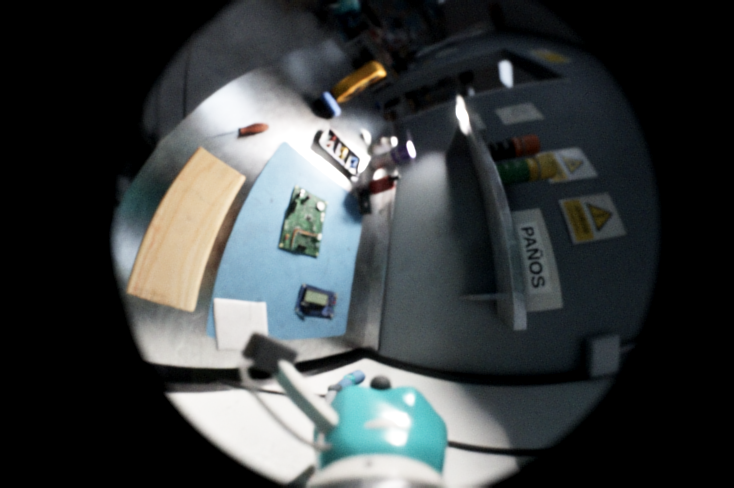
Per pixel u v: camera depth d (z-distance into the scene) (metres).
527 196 0.406
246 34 0.573
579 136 0.332
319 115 0.429
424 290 0.474
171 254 0.090
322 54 0.431
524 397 0.164
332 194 0.458
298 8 0.955
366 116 0.693
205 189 0.132
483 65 1.088
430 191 0.618
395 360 0.409
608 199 0.233
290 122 0.337
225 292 0.187
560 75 0.436
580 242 0.267
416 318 0.447
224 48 0.474
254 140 0.256
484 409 0.166
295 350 0.065
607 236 0.217
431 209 0.583
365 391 0.065
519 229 0.255
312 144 0.404
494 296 0.255
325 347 0.344
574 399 0.092
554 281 0.183
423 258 0.521
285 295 0.290
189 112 0.436
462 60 1.104
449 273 0.456
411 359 0.393
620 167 0.212
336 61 0.510
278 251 0.296
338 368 0.340
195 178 0.119
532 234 0.237
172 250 0.091
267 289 0.259
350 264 0.487
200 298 0.148
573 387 0.122
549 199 0.360
